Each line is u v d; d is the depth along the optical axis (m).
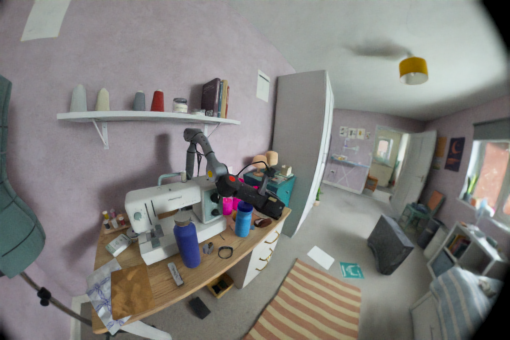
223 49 0.691
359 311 0.338
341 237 1.227
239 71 0.850
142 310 0.154
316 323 0.383
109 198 0.441
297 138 1.184
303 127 1.118
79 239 0.300
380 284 0.460
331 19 0.489
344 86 1.520
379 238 0.819
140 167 0.550
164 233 0.400
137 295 0.187
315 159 1.071
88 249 0.333
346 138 2.641
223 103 0.640
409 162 1.392
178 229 0.296
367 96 1.494
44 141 0.162
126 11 0.223
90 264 0.325
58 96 0.173
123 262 0.271
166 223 0.457
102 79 0.302
